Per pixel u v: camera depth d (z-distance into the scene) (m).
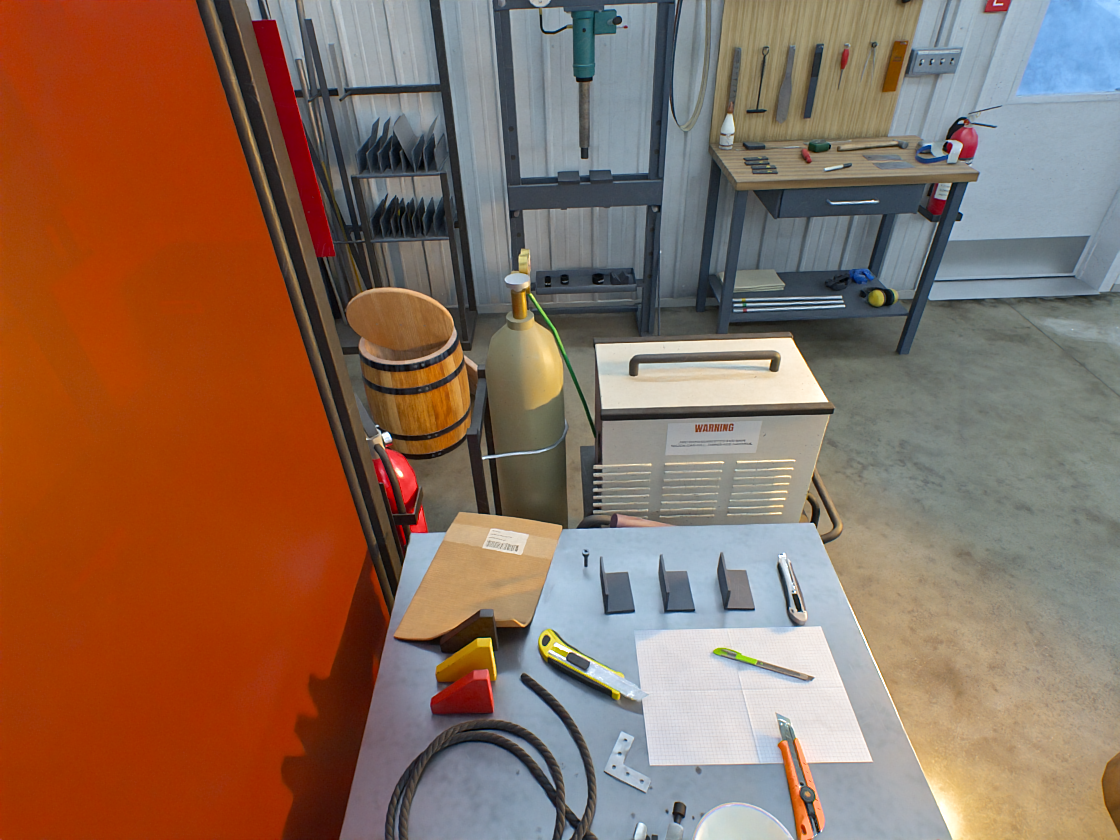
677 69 2.994
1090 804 1.593
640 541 1.186
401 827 0.812
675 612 1.062
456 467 2.682
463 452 2.758
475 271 3.609
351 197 3.214
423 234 3.100
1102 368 3.071
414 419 2.576
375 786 0.862
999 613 2.032
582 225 3.448
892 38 2.878
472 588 1.111
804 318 3.145
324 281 3.441
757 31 2.862
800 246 3.520
